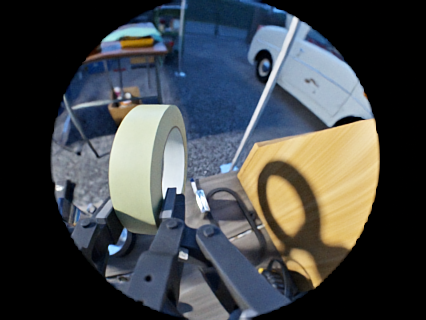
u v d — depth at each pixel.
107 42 0.630
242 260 0.054
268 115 1.732
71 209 0.100
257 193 0.266
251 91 2.097
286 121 1.733
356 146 0.109
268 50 2.153
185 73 2.107
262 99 0.626
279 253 0.236
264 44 2.012
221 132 1.377
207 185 0.299
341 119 1.403
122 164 0.076
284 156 0.191
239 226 0.257
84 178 0.858
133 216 0.082
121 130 0.082
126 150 0.078
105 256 0.066
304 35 1.458
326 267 0.149
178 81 1.899
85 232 0.058
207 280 0.063
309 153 0.156
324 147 0.138
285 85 1.903
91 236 0.057
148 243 0.214
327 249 0.148
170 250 0.057
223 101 1.746
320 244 0.158
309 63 1.484
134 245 0.201
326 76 1.353
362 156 0.106
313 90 1.536
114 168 0.076
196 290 0.186
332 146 0.130
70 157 0.922
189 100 1.636
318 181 0.151
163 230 0.067
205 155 1.163
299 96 1.749
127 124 0.084
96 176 0.882
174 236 0.064
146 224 0.086
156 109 0.097
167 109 0.101
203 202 0.233
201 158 1.130
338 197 0.132
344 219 0.128
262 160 0.234
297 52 1.576
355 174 0.114
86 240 0.054
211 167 1.094
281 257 0.233
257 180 0.258
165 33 1.845
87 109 1.277
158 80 0.736
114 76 1.762
